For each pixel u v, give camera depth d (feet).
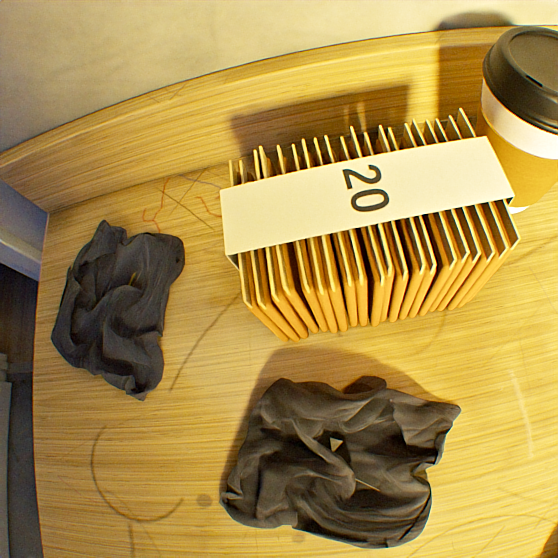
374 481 0.612
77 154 0.794
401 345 0.687
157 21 0.586
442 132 0.500
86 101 0.726
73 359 0.782
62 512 0.687
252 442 0.646
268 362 0.725
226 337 0.758
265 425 0.669
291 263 0.516
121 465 0.704
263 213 0.496
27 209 1.040
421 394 0.650
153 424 0.724
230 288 0.793
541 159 0.501
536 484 0.546
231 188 0.519
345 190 0.484
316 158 0.560
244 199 0.509
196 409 0.719
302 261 0.476
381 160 0.490
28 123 0.740
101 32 0.581
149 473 0.689
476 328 0.668
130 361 0.769
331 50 0.671
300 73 0.682
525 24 0.624
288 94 0.731
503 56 0.441
